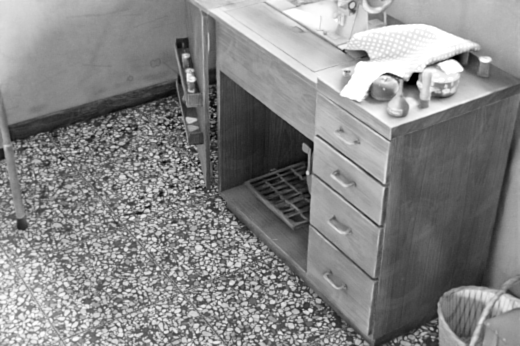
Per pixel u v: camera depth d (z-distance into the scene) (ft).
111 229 10.103
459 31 8.464
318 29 8.612
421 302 8.555
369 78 7.408
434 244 8.193
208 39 9.218
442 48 7.553
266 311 9.013
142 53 12.104
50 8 11.046
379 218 7.569
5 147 9.512
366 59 8.150
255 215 9.920
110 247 9.835
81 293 9.208
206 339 8.677
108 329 8.777
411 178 7.520
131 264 9.599
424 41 7.775
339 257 8.326
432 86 7.394
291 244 9.500
